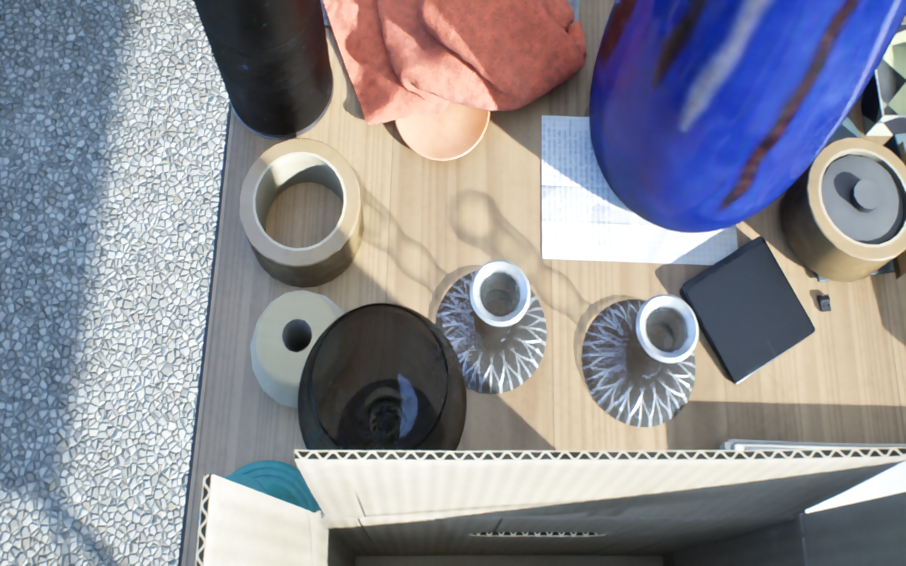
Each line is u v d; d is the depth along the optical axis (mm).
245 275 739
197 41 1652
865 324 744
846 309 748
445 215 761
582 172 776
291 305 661
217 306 730
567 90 801
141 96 1614
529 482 361
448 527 473
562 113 794
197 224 1545
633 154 661
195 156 1583
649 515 433
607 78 658
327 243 698
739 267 743
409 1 800
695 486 370
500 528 479
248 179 712
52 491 1405
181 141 1591
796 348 736
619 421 713
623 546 594
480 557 674
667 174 648
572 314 738
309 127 777
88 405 1447
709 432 713
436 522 450
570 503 403
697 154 612
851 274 730
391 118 768
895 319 747
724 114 571
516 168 776
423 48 766
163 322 1491
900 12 516
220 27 640
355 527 469
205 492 310
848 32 504
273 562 366
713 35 532
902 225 717
